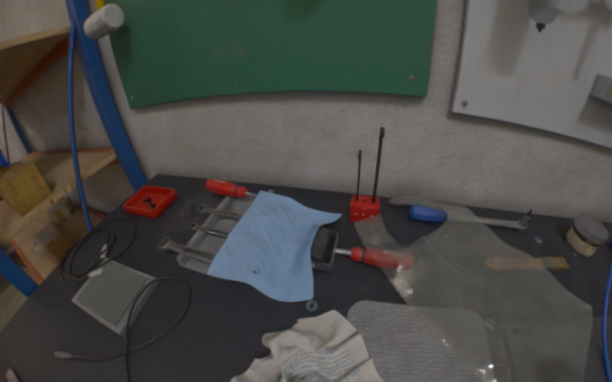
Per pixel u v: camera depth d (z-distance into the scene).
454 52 0.295
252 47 0.345
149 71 0.402
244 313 0.282
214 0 0.298
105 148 0.597
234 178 0.562
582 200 0.362
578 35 0.195
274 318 0.278
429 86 0.339
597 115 0.248
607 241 0.313
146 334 0.241
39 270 0.588
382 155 0.438
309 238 0.347
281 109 0.425
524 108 0.298
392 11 0.271
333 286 0.318
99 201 0.892
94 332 0.224
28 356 0.155
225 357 0.231
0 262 0.207
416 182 0.456
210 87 0.406
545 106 0.282
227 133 0.484
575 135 0.286
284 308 0.290
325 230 0.362
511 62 0.264
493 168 0.392
